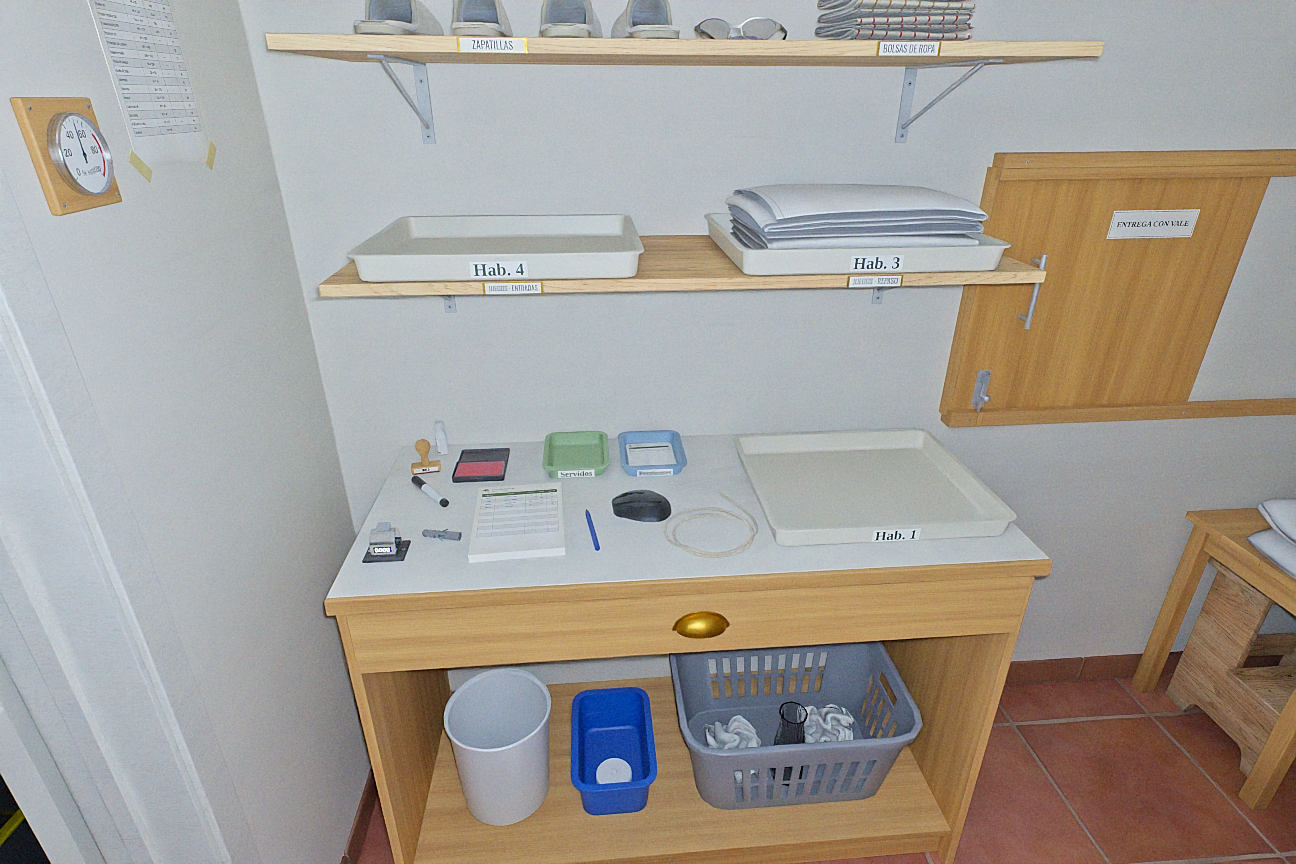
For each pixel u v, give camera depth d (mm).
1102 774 1911
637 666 2034
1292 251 1662
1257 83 1491
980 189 1532
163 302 1004
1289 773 1922
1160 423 1836
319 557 1527
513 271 1122
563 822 1645
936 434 1789
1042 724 2060
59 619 882
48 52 811
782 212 1156
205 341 1109
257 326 1283
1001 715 2088
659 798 1702
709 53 1013
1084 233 1574
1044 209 1542
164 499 989
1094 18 1407
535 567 1238
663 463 1578
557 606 1219
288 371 1406
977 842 1735
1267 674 1906
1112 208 1556
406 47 975
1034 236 1567
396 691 1477
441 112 1371
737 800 1693
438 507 1418
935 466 1574
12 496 806
